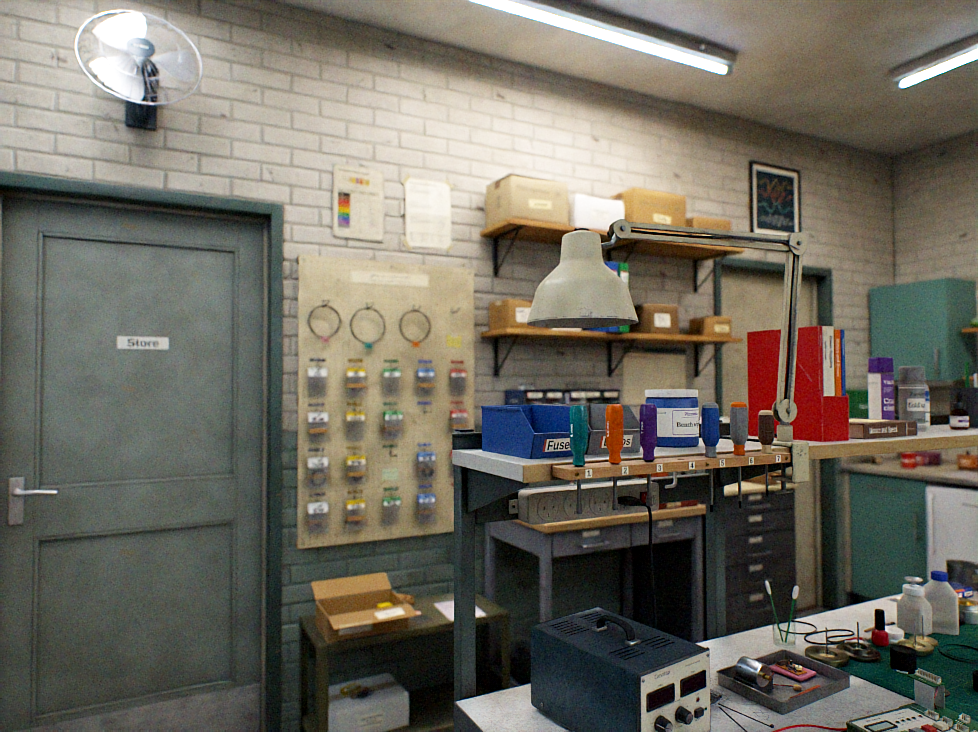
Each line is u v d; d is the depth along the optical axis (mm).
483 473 1069
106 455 2383
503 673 2578
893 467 3933
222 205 2480
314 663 2604
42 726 2265
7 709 2222
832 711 1061
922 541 3664
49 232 2313
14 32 2211
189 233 2516
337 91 2705
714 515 1386
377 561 2730
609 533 2604
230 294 2588
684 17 2718
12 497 2240
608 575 3264
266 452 2602
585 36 2863
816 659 1233
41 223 2302
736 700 1099
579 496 907
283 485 2566
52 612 2297
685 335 3202
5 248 2252
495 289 3014
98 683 2354
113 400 2397
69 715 2302
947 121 3805
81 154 2287
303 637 2563
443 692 2738
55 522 2298
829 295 4059
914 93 3437
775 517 3023
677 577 3011
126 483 2401
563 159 3204
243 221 2606
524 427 979
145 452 2440
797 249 1178
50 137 2247
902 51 3003
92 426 2365
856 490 4011
